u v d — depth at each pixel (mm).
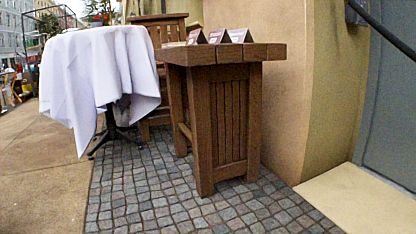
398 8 586
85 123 970
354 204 696
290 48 738
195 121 731
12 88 3255
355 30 742
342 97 821
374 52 748
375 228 557
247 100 798
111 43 965
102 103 937
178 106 1094
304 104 741
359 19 649
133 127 1557
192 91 696
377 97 801
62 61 931
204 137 762
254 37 937
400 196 660
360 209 663
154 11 3413
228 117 794
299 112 762
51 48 941
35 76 4306
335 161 949
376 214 615
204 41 631
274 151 957
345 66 774
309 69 701
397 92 696
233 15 1064
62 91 970
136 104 1269
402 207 600
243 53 620
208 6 1326
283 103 843
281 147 903
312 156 854
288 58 761
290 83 780
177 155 1179
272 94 902
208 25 1389
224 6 1130
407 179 676
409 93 638
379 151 823
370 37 747
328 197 766
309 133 799
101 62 911
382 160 809
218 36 634
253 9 891
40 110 1153
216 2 1209
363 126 879
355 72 813
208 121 748
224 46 590
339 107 831
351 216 642
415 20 528
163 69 1597
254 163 890
